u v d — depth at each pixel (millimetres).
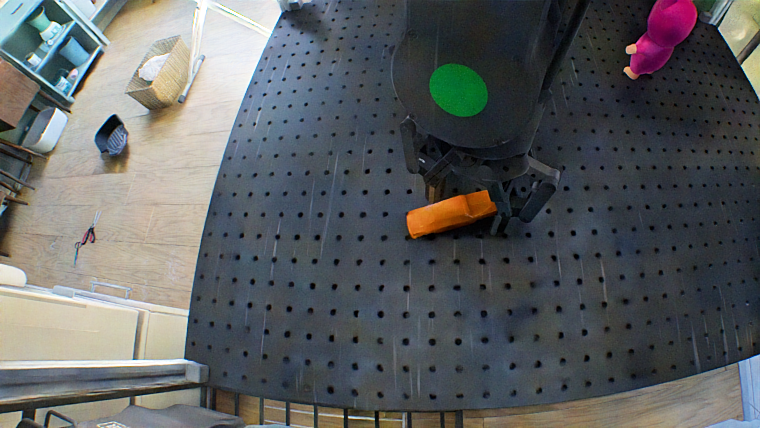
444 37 104
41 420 306
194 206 1170
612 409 902
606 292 308
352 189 350
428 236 330
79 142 1316
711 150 383
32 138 1274
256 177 354
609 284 311
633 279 313
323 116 391
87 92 1499
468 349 285
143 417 452
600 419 889
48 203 1137
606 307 301
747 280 308
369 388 267
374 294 304
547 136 382
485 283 312
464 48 105
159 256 1069
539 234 333
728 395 889
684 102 416
